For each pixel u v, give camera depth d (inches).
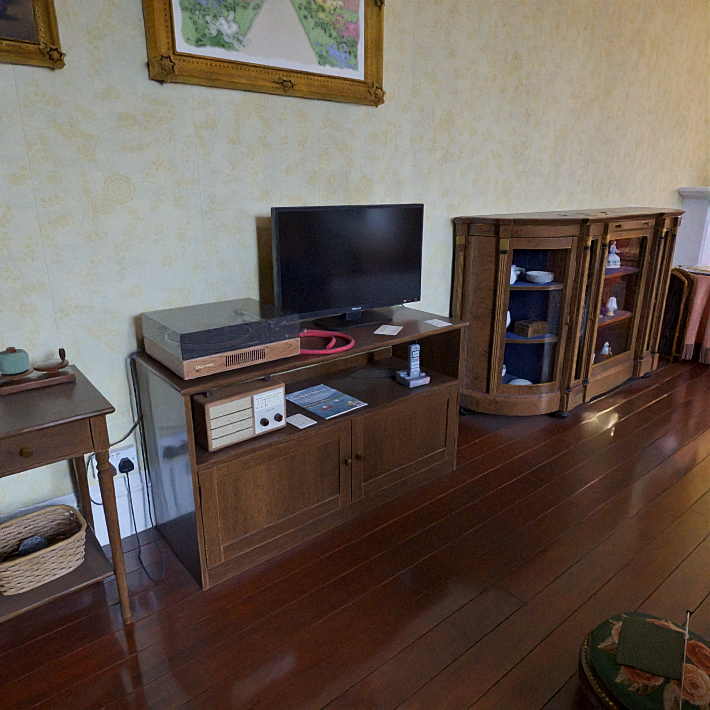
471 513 85.76
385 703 54.36
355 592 69.15
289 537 76.84
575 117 129.94
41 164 63.45
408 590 69.48
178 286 77.31
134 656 59.77
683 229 181.73
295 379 92.28
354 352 75.67
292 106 82.15
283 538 76.15
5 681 56.76
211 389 63.03
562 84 123.68
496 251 107.56
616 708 48.97
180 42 69.18
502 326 111.20
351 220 84.41
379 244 88.71
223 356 64.61
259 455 69.99
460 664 58.78
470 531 81.30
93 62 64.40
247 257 83.18
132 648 60.80
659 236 129.03
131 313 73.99
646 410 124.82
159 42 66.49
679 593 69.00
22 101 60.92
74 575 61.78
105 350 72.93
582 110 131.13
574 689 55.88
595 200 144.62
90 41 63.73
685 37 155.47
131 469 76.69
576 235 107.48
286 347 70.13
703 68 167.34
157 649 60.67
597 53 129.63
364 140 92.10
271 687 56.08
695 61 162.86
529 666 58.54
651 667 49.52
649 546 77.95
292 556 75.84
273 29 76.56
